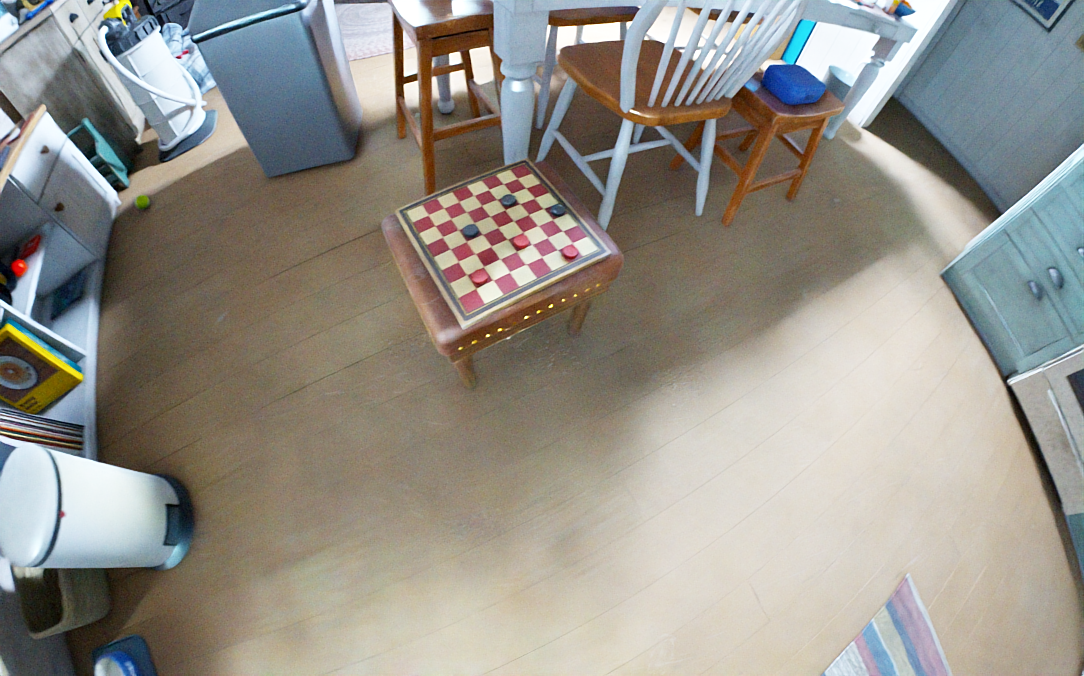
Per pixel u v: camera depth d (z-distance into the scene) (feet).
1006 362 3.964
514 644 2.603
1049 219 2.665
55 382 2.463
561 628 2.676
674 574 2.885
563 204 2.559
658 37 6.283
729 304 3.892
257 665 2.272
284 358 3.287
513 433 3.228
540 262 2.361
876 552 3.004
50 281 2.922
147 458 2.762
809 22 5.629
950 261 4.790
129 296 3.369
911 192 5.367
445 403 3.272
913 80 6.516
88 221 3.114
